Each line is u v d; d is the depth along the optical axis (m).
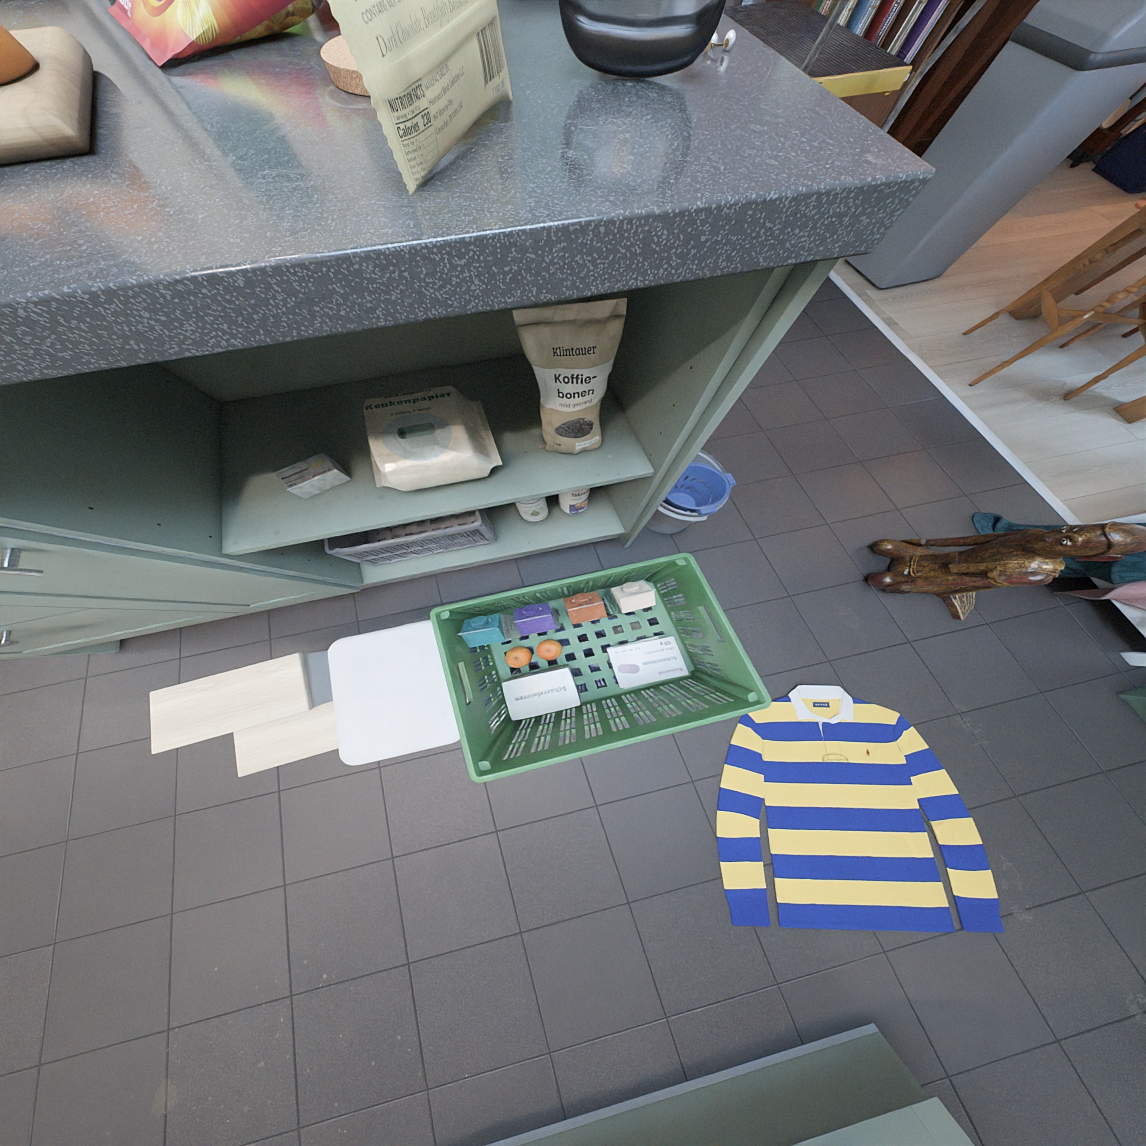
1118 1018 0.696
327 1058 0.683
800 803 0.820
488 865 0.788
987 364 1.311
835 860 0.782
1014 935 0.741
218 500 0.539
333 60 0.192
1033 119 0.963
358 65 0.125
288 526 0.527
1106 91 0.935
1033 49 0.918
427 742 0.580
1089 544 0.623
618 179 0.166
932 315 1.406
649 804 0.827
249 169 0.171
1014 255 1.536
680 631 0.685
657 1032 0.693
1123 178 1.694
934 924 0.742
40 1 0.253
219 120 0.189
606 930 0.748
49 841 0.810
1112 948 0.732
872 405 1.246
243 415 0.603
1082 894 0.764
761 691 0.441
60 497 0.358
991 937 0.740
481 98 0.172
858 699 0.900
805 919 0.746
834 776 0.838
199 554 0.481
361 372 0.615
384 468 0.452
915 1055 0.679
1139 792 0.829
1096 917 0.750
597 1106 0.659
